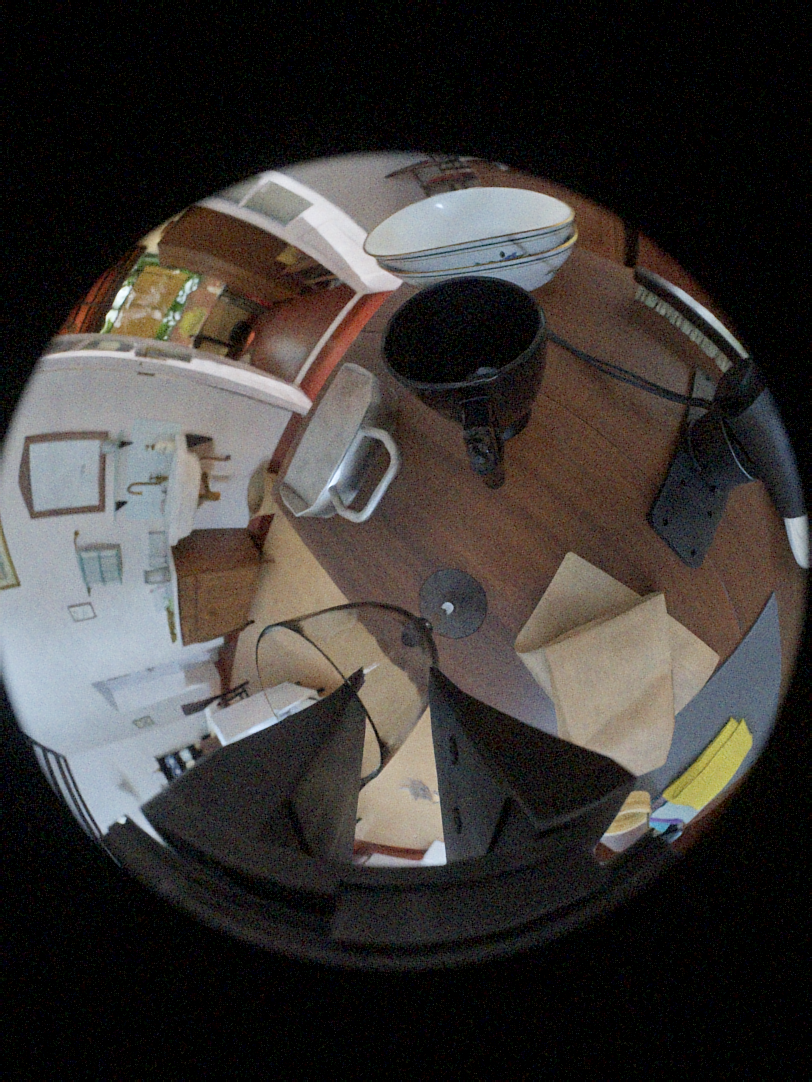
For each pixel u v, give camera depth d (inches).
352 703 2.41
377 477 9.99
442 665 9.29
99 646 37.63
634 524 5.19
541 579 7.08
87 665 32.99
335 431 10.98
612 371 4.45
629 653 4.75
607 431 5.20
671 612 4.49
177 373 21.51
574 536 6.37
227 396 36.89
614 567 5.71
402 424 9.09
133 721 66.36
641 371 3.73
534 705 7.35
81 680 30.03
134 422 23.33
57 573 18.00
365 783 57.91
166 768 74.92
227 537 60.00
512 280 3.77
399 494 9.53
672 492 3.99
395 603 10.17
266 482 50.49
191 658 103.83
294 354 57.90
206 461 44.23
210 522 56.79
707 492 3.07
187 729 111.41
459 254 3.03
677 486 3.83
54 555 16.16
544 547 6.94
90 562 26.47
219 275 31.08
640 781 3.99
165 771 70.30
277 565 67.12
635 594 5.29
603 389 4.88
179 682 97.96
